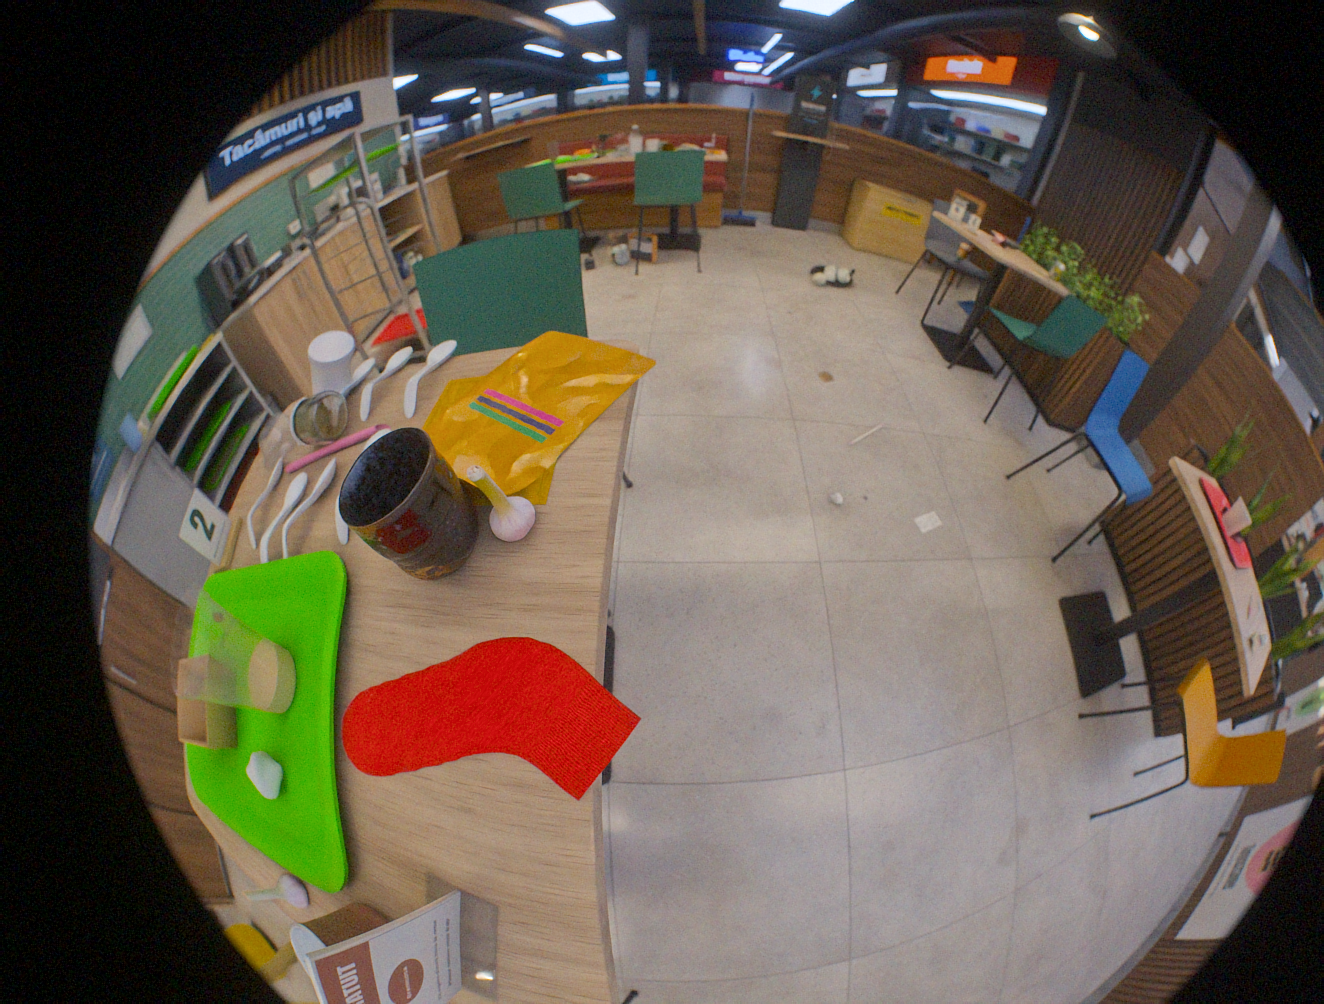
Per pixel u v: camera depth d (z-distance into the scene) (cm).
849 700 92.3
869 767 83.5
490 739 19.3
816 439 136.2
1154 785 69.5
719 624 99.9
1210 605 65.0
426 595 23.5
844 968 53.0
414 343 134.6
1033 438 159.2
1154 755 77.0
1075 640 102.6
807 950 56.9
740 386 147.1
